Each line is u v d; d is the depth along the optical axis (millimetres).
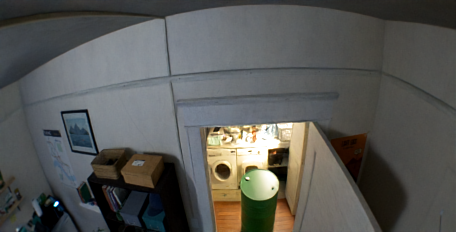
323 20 981
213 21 1048
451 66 362
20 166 1311
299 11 984
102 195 1290
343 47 1017
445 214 350
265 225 2340
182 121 1272
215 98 1168
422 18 443
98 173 1136
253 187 2391
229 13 1027
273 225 2519
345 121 1177
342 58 1041
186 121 1246
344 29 979
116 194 1313
